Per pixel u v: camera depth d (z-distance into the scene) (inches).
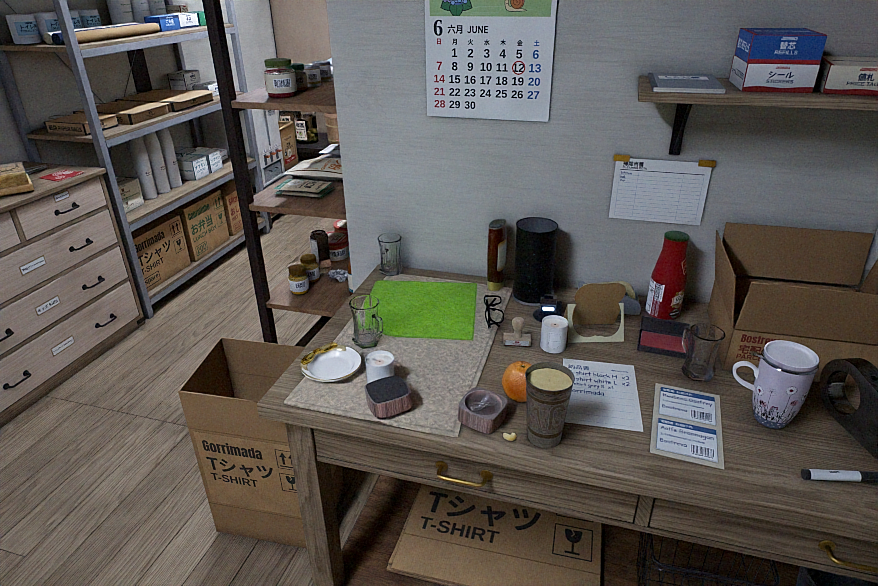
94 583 68.79
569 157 56.61
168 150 127.17
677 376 48.64
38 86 110.98
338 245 90.93
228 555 71.82
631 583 59.56
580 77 53.08
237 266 142.31
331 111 65.71
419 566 60.20
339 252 91.57
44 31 105.93
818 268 53.35
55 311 99.36
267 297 81.68
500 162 58.77
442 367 49.97
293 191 77.24
